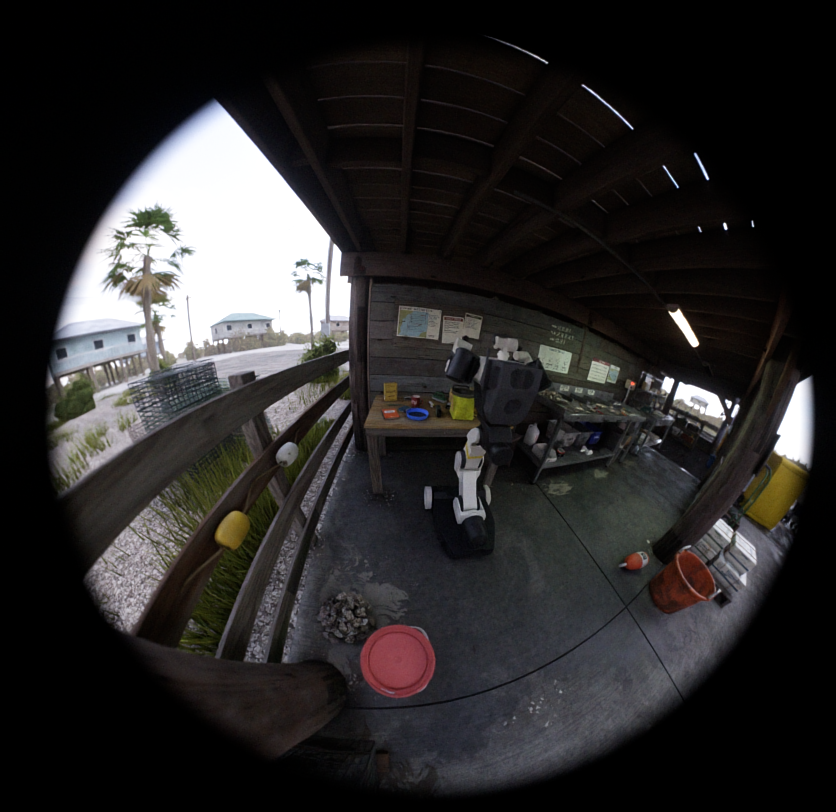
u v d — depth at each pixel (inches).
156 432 6.84
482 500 56.08
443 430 53.70
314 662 13.81
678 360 72.31
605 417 61.50
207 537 10.67
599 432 83.25
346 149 11.95
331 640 19.45
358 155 13.13
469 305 64.83
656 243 15.97
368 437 52.02
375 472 57.98
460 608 30.29
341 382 69.43
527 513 57.85
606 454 77.83
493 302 65.15
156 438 6.80
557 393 75.23
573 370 83.94
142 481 4.85
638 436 92.36
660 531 37.72
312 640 18.82
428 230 46.71
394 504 59.50
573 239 29.93
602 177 8.63
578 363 82.28
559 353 78.48
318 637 19.81
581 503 60.15
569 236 30.74
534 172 16.02
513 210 29.87
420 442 88.87
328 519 49.38
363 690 12.29
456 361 31.01
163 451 7.47
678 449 106.39
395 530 50.09
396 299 60.52
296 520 34.51
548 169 14.12
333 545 41.83
